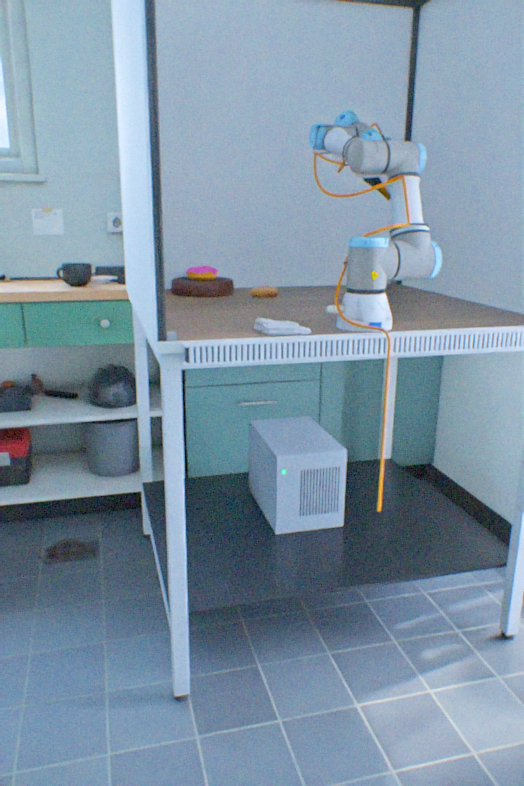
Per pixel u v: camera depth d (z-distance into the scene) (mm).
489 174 1822
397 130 2234
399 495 2205
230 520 2018
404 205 1474
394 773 1387
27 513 2487
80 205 2628
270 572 1730
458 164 1969
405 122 2229
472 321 1590
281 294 2067
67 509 2524
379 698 1600
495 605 1982
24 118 2508
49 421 2381
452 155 1997
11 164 2541
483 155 1844
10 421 2346
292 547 1859
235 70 2043
